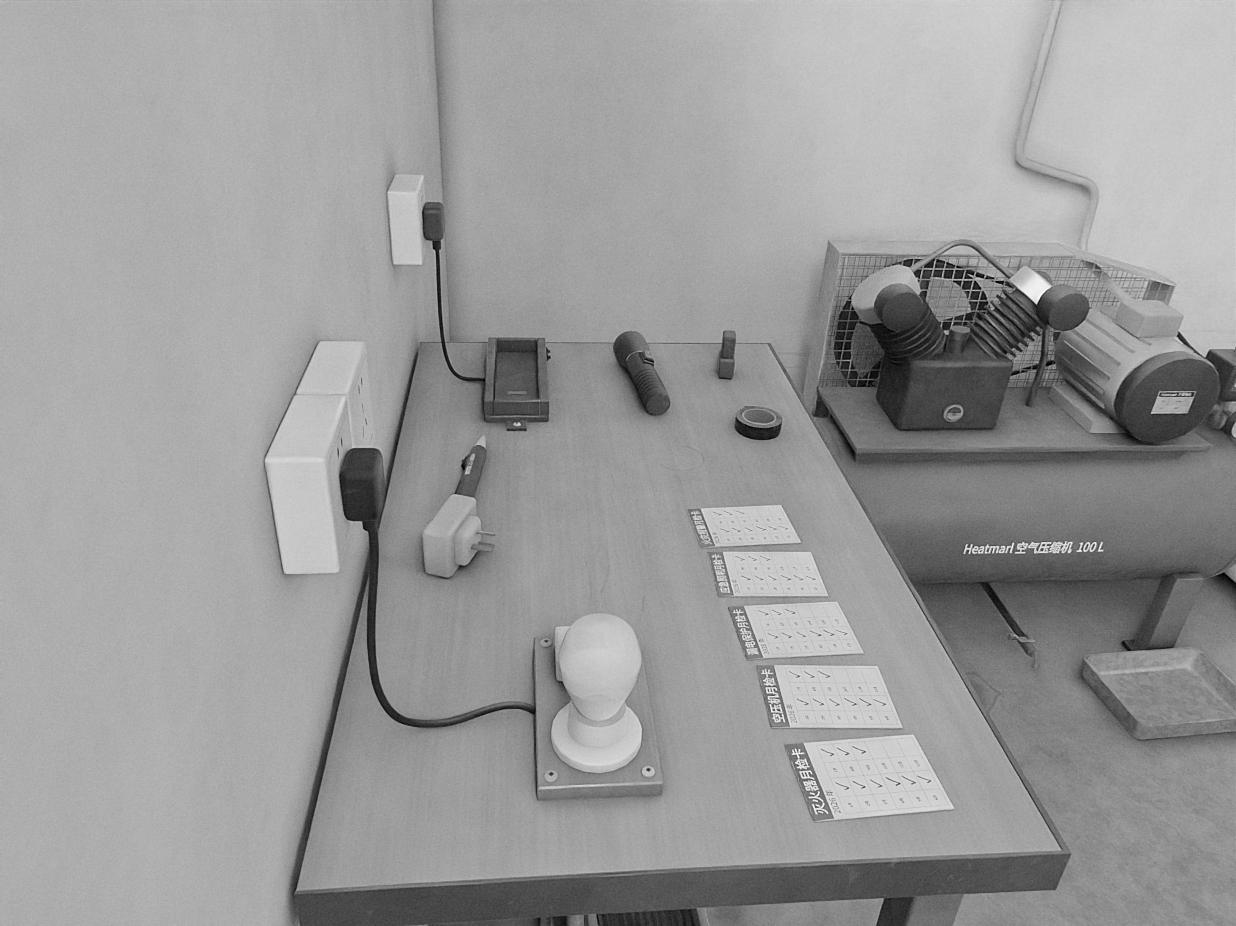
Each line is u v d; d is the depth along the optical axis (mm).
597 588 874
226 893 478
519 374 1247
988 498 1794
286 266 605
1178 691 1939
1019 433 1806
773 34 1754
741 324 2047
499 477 1037
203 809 443
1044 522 1810
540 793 658
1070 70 1839
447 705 738
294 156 631
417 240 1091
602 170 1851
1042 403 1926
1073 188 1961
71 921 316
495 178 1840
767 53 1770
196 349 437
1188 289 2106
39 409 296
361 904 605
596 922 918
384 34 1064
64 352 312
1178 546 1860
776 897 642
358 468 589
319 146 710
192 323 432
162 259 397
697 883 626
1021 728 1833
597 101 1785
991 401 1773
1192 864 1586
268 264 563
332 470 572
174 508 408
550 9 1698
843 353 1946
